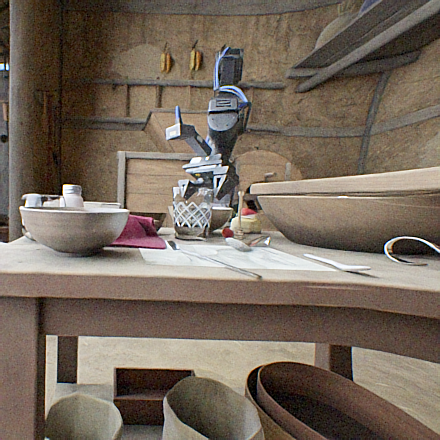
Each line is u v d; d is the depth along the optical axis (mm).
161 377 799
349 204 495
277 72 2852
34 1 1957
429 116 2523
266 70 2850
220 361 1254
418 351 386
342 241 542
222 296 338
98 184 2936
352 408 712
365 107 2886
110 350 1316
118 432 503
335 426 681
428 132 2520
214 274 346
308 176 2938
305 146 2913
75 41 2821
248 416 553
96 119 2776
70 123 2871
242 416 575
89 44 2824
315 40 2832
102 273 336
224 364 1232
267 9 2792
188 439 488
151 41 2824
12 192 1877
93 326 383
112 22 2807
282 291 338
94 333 384
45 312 381
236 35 2822
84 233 371
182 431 494
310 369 745
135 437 646
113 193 2944
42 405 413
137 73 2848
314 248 571
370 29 2287
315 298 339
